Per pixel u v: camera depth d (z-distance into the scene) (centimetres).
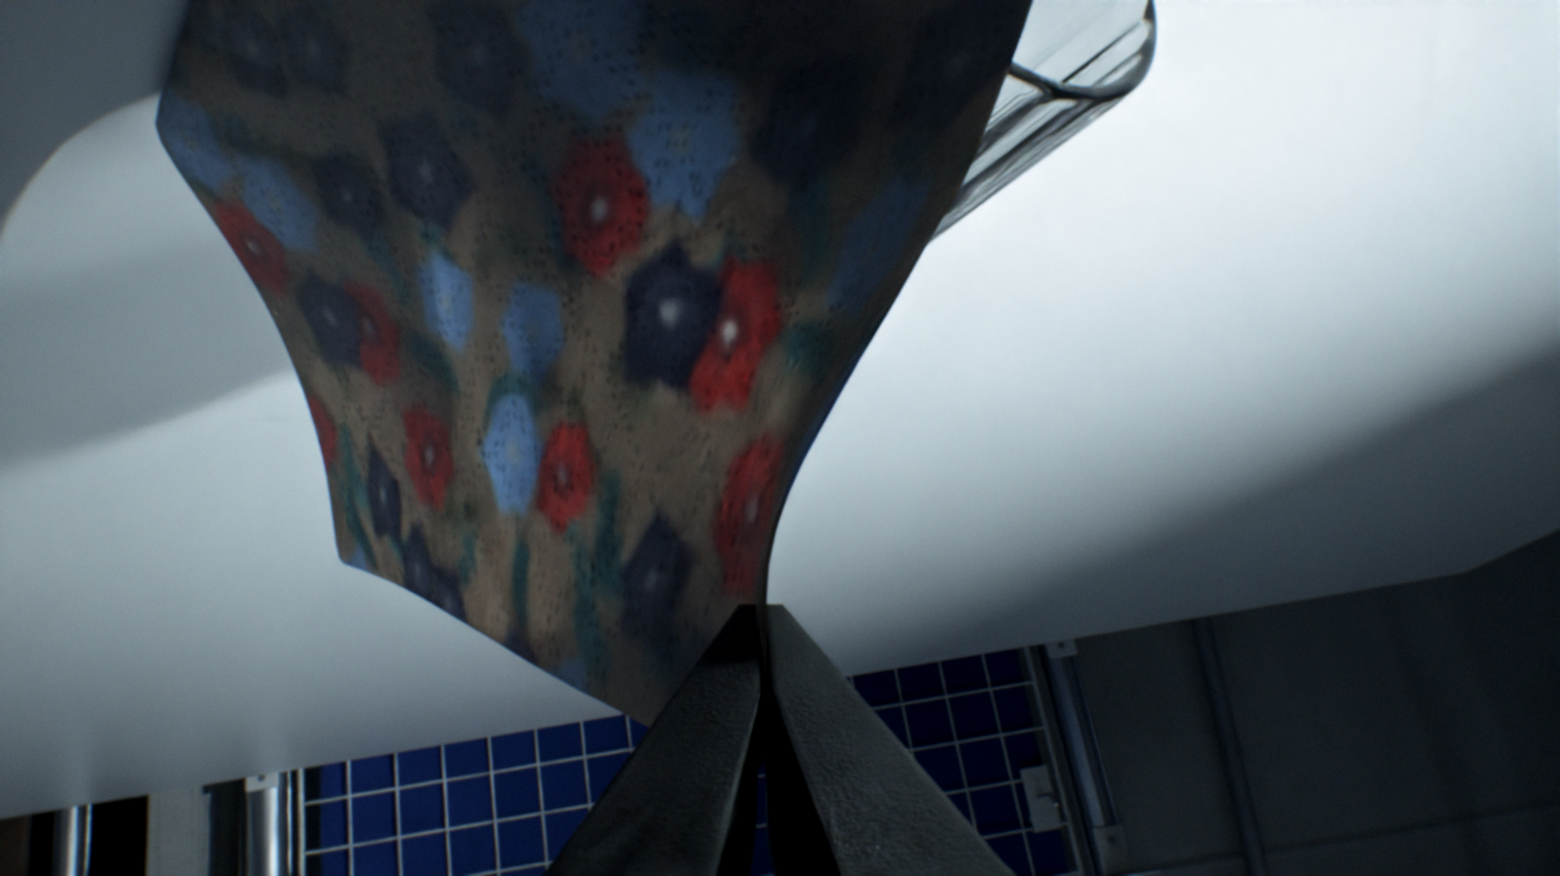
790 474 10.3
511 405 17.5
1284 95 27.2
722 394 13.9
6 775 76.0
